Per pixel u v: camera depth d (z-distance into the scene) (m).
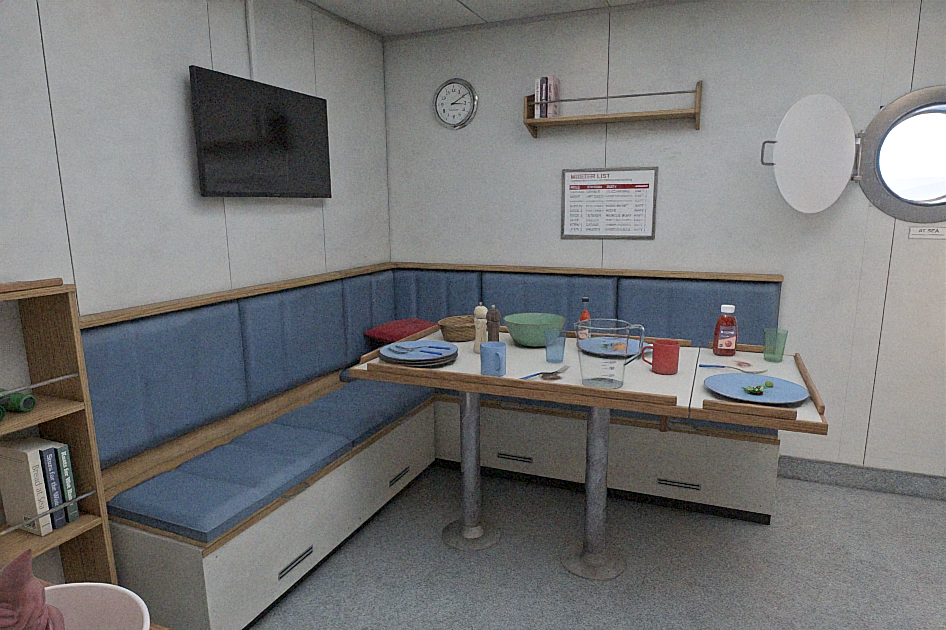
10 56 1.513
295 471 1.860
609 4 2.665
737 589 1.954
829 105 2.247
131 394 1.822
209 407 2.110
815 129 2.242
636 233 2.799
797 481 2.712
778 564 2.087
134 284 1.891
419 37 3.044
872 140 2.371
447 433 2.792
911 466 2.539
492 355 1.809
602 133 2.782
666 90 2.640
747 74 2.506
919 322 2.431
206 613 1.573
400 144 3.199
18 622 0.371
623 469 2.487
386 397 2.539
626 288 2.791
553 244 2.974
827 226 2.496
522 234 3.027
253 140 2.214
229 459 1.918
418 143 3.157
